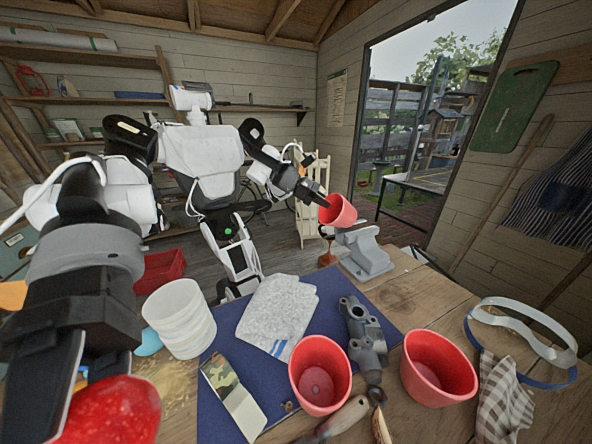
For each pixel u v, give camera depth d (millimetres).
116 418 123
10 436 99
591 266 927
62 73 1680
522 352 408
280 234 2558
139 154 539
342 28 2009
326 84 2451
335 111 2407
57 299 136
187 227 2440
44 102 1605
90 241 187
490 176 1196
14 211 1337
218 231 801
